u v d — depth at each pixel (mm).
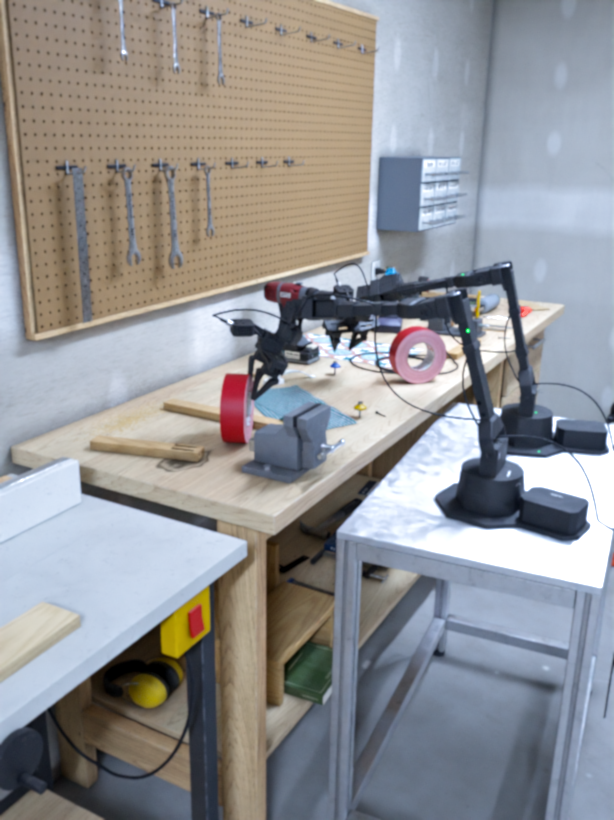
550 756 2131
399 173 3039
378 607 2342
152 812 1932
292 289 2334
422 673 2284
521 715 2282
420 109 3331
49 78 1609
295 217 2540
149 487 1545
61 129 1658
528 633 2422
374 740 1979
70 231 1726
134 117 1838
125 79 1793
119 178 1828
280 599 2115
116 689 1920
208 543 1359
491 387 2907
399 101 3138
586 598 1385
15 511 1360
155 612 1171
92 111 1723
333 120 2649
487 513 1594
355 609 1592
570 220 3993
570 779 1490
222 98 2111
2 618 1138
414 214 3054
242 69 2166
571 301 4095
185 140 2008
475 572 1451
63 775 2032
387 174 3063
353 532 1537
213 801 1505
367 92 2829
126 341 1982
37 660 1048
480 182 4155
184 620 1251
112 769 2061
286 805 1959
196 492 1505
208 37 2020
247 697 1640
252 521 1443
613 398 4123
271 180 2383
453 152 3752
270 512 1430
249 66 2192
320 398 2066
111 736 1894
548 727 2237
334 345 2162
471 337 1561
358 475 3264
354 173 2845
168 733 1851
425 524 1575
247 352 2476
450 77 3563
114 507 1484
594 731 2225
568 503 1549
